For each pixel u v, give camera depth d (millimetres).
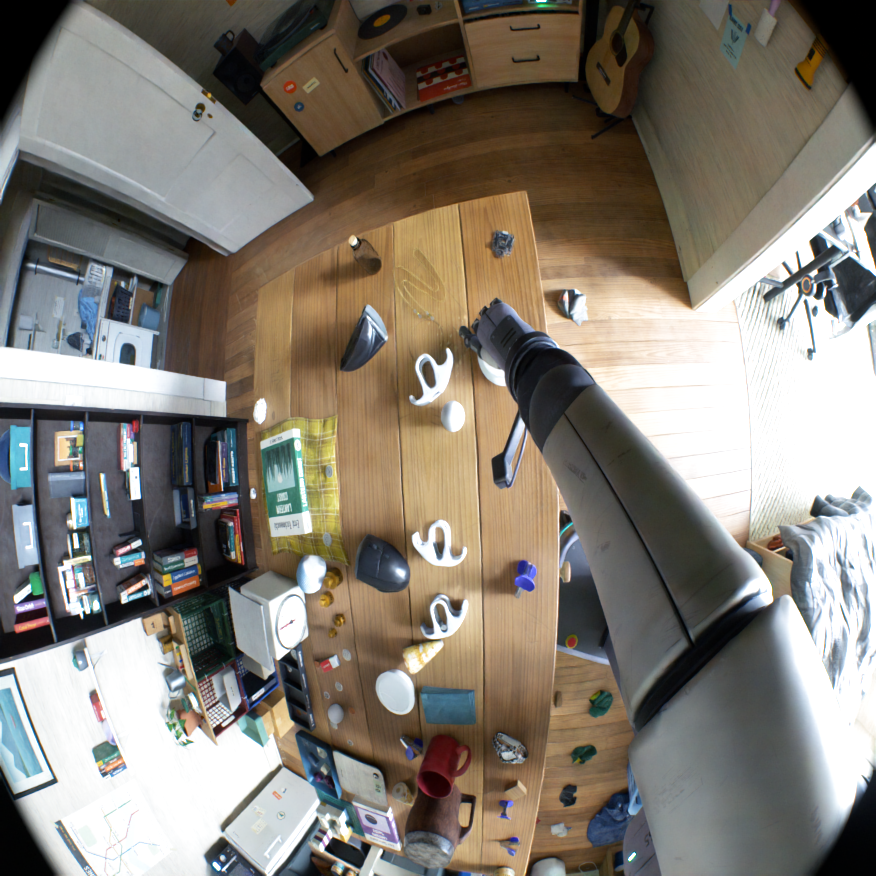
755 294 801
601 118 1031
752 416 847
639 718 65
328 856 1100
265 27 737
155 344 2228
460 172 1271
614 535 105
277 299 671
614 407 162
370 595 591
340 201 1482
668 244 977
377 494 583
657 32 450
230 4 480
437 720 532
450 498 541
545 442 209
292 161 1632
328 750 624
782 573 560
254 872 782
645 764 50
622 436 134
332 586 589
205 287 1926
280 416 661
